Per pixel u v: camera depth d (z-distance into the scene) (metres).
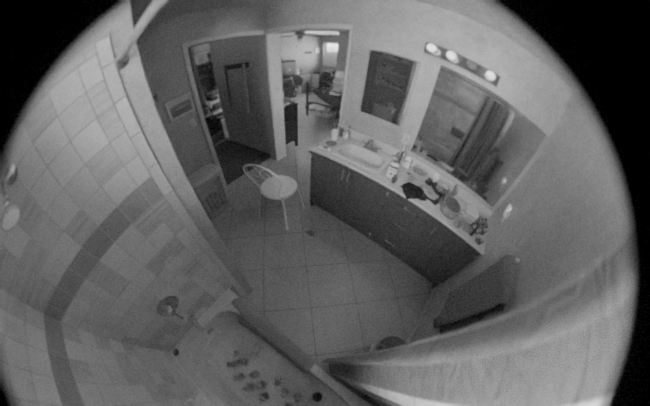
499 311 0.588
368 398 1.301
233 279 1.489
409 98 1.073
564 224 0.339
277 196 1.905
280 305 1.851
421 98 1.033
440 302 1.543
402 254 1.913
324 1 0.539
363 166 1.514
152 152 0.479
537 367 0.090
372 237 2.056
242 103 2.349
